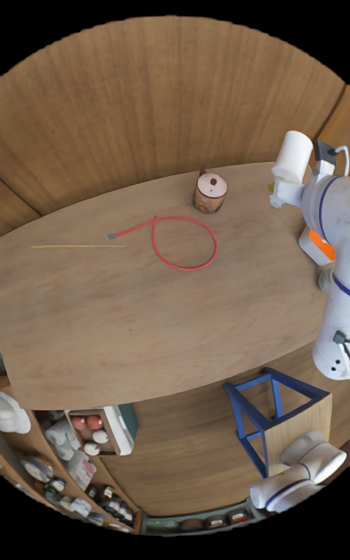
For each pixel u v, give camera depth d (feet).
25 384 1.818
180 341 1.921
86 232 2.117
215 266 2.043
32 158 1.440
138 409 4.049
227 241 2.088
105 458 3.751
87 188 2.196
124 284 2.018
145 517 2.851
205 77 1.113
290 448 1.721
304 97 1.238
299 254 2.063
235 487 3.469
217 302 1.982
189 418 4.002
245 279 2.019
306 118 1.583
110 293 2.004
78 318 1.961
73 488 2.034
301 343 1.893
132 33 0.545
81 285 2.019
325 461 1.022
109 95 1.132
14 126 0.998
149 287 2.012
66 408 1.784
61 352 1.898
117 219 2.138
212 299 1.988
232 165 2.271
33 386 1.818
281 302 1.974
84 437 2.801
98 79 0.941
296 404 3.973
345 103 1.019
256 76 1.072
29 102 0.860
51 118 1.130
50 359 1.882
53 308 1.978
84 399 1.810
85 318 1.961
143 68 0.947
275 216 2.141
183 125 1.662
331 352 0.691
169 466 3.724
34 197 1.961
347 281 0.578
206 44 0.736
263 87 1.205
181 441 3.883
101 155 1.777
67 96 0.990
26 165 1.480
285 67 0.863
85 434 2.815
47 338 1.922
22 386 1.811
